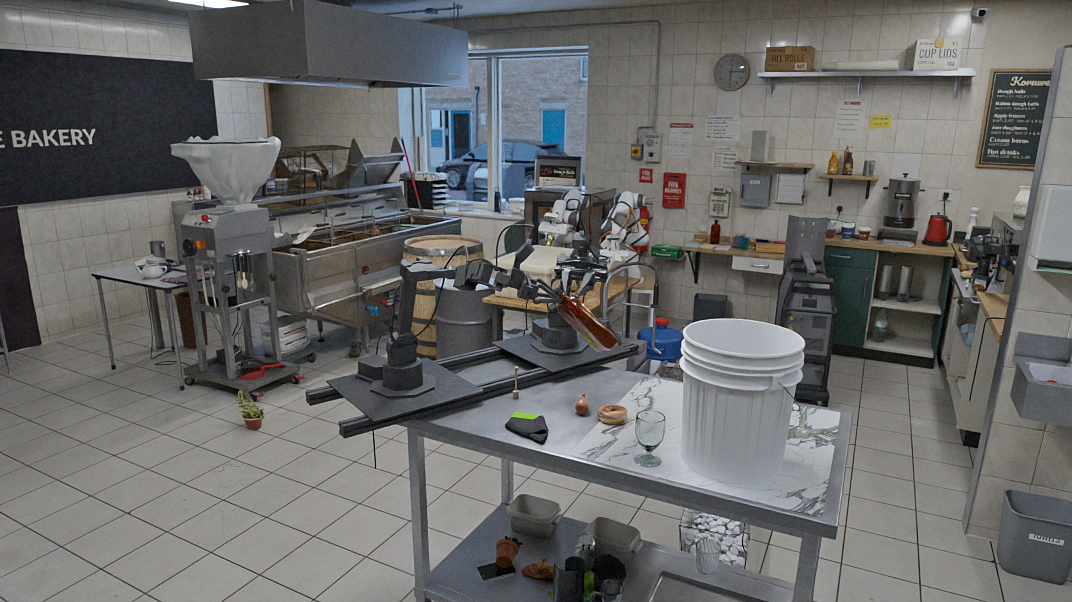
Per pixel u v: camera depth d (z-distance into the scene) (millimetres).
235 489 3285
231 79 4974
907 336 5342
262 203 4947
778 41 5293
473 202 7413
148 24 5753
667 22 5654
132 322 5927
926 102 4923
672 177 5876
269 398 4360
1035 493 2793
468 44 6575
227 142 3963
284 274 4532
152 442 3745
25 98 4964
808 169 5415
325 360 5055
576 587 2125
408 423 2056
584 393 2238
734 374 1591
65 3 5097
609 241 4433
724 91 5574
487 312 4333
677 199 5901
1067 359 2618
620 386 2300
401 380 2098
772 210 5621
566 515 3109
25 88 4954
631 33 5817
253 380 4316
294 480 3381
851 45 5063
